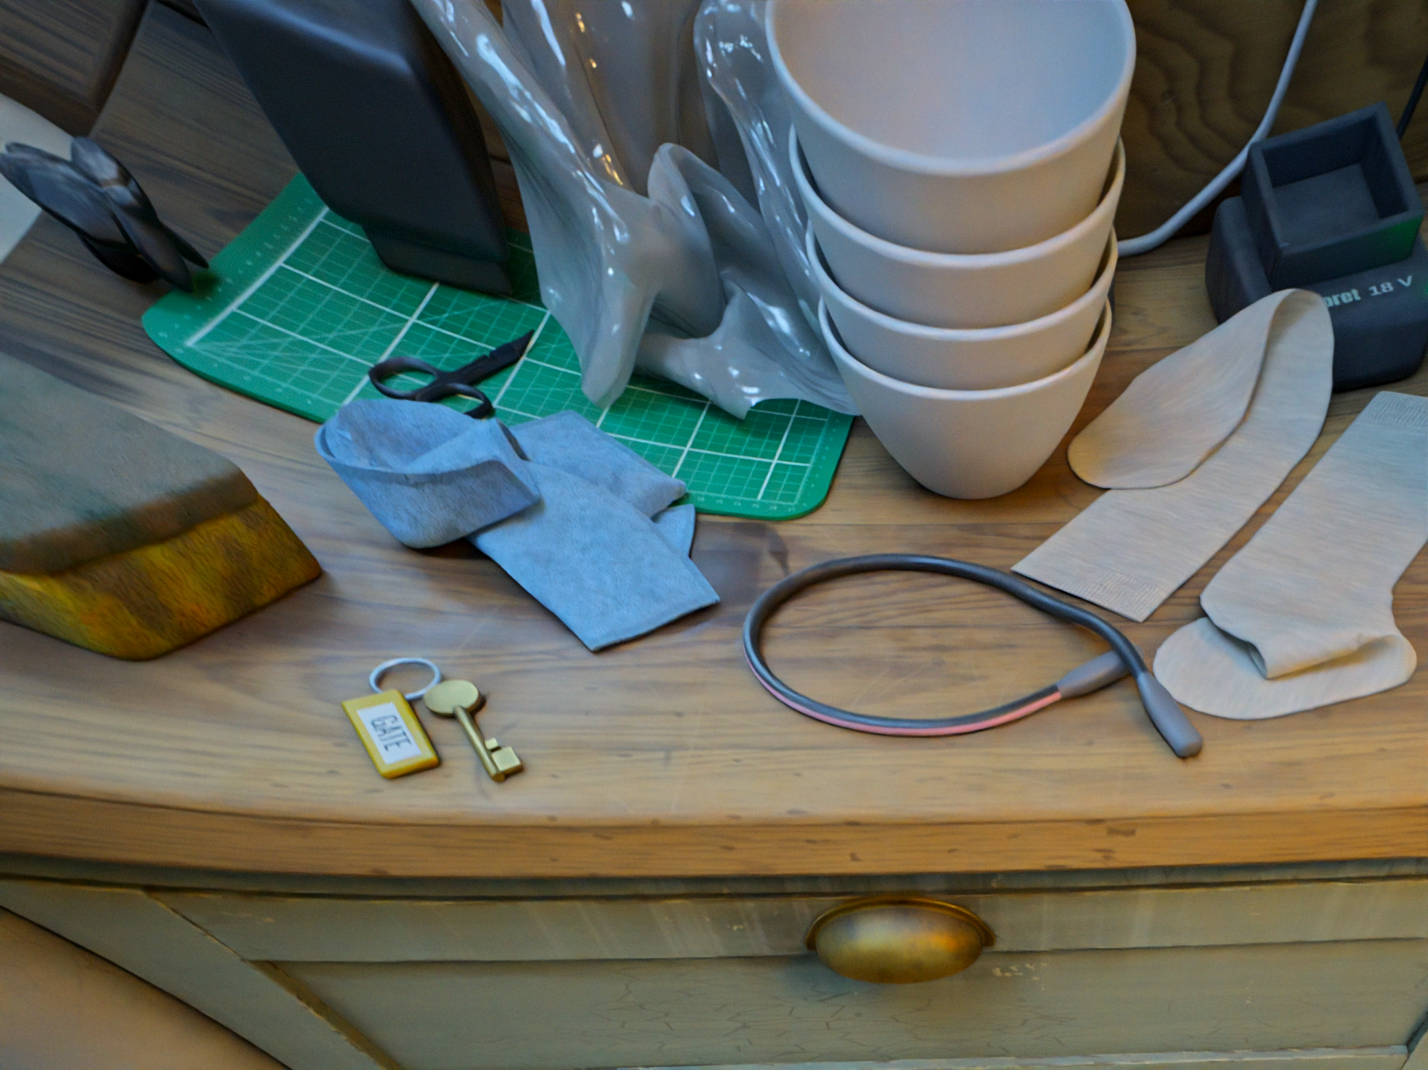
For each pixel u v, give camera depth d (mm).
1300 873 464
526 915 471
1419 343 578
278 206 615
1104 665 434
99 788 392
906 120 503
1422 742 420
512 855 411
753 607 464
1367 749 418
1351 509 521
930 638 465
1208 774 409
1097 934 496
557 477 480
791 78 432
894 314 453
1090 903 476
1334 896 480
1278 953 529
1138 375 611
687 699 436
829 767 411
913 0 496
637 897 465
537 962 513
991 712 421
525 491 465
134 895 462
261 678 430
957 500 535
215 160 629
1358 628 433
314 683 431
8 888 462
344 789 397
